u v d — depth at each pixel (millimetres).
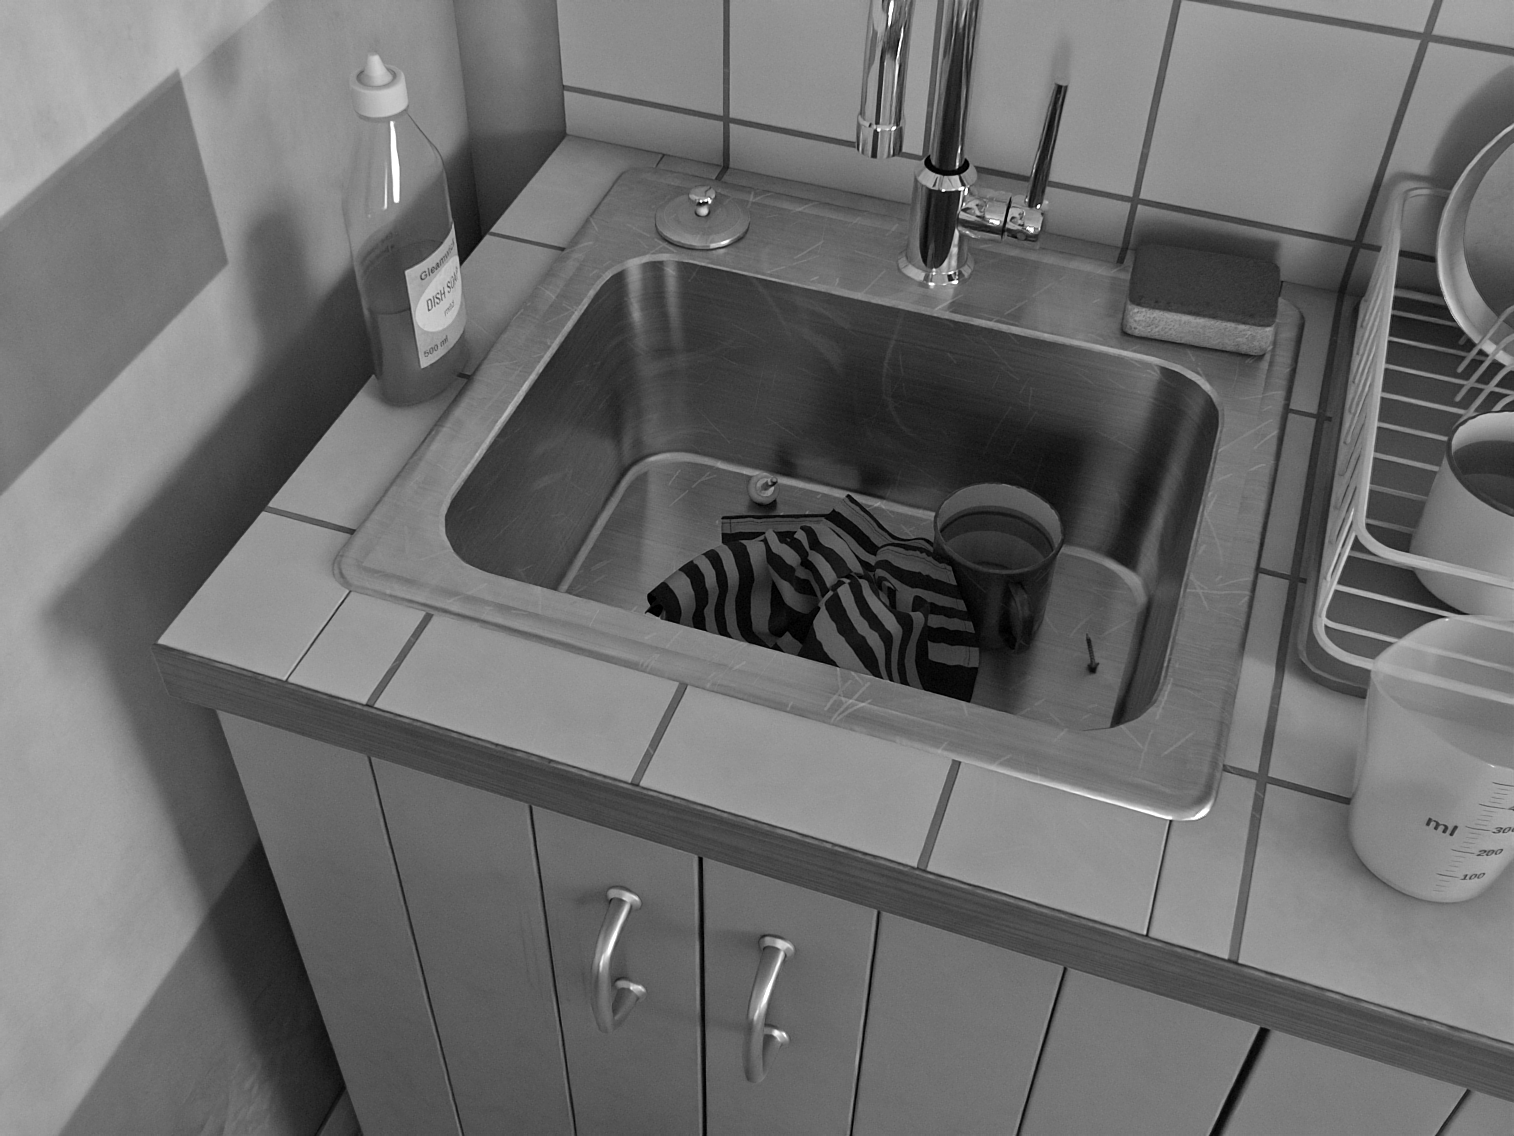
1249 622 914
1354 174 1069
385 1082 1240
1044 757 842
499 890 978
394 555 937
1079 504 1166
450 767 870
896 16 808
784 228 1170
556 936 993
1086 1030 869
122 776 1057
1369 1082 816
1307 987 755
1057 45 1076
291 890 1070
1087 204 1149
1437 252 996
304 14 1040
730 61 1166
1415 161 1050
